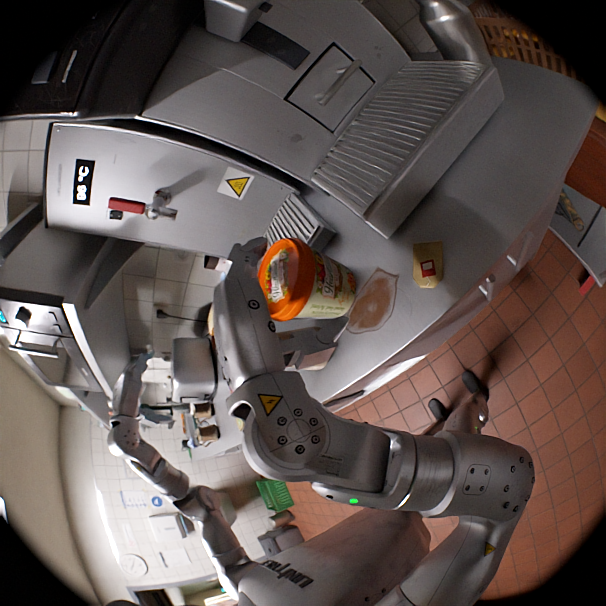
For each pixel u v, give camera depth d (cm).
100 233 27.6
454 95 10.1
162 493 19.9
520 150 9.6
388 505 7.7
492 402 62.8
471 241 16.9
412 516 17.7
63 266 24.1
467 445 8.4
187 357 74.3
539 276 50.0
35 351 17.9
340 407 118.0
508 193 12.5
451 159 16.1
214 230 41.8
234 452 203.3
